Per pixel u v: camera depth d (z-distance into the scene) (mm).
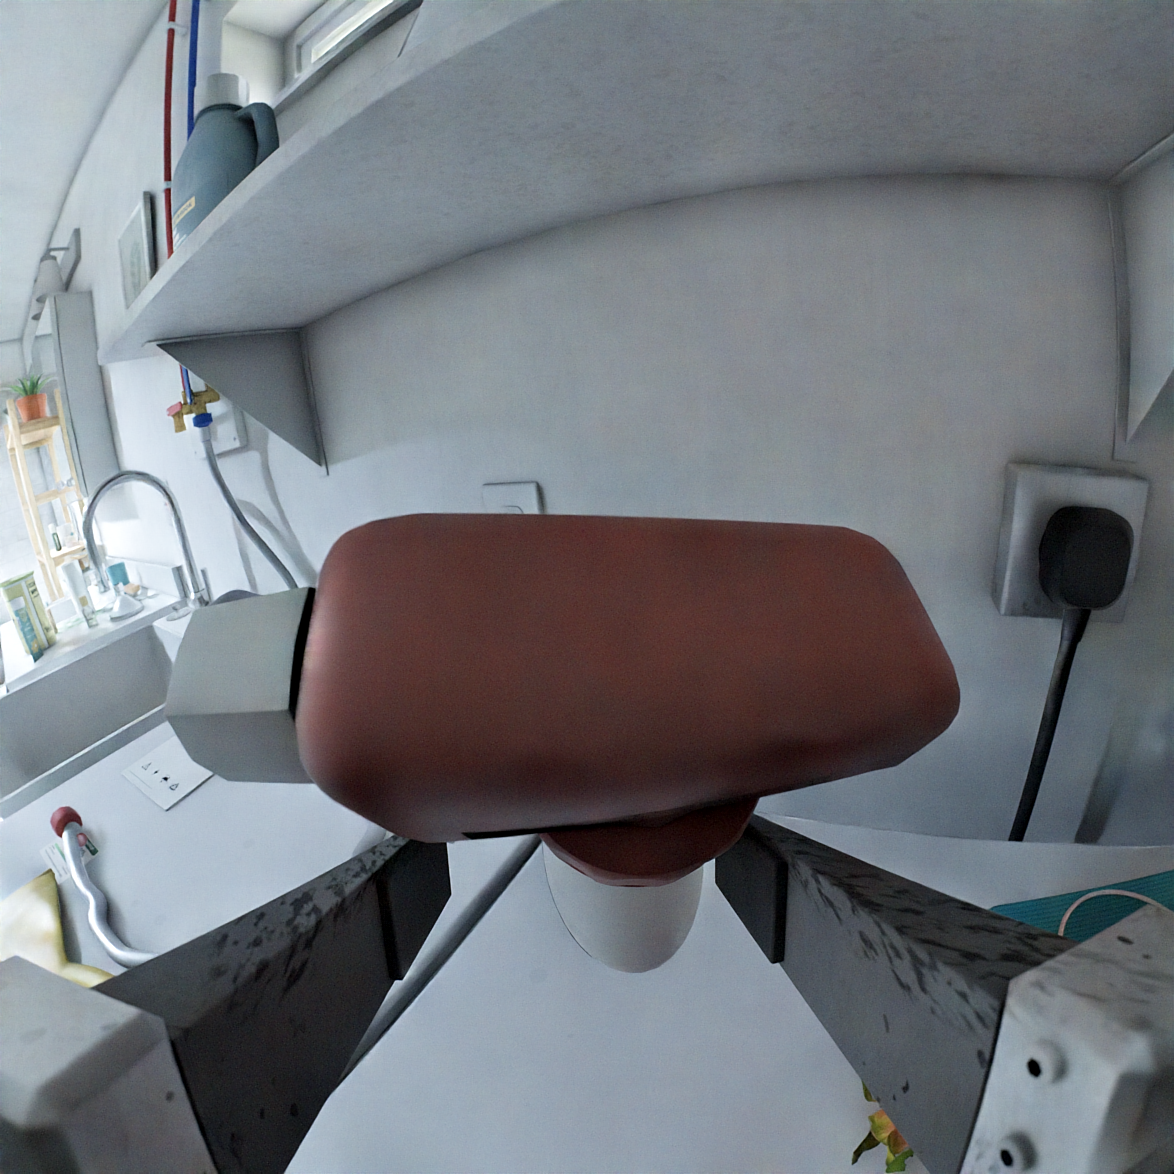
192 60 493
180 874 344
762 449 413
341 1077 211
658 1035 228
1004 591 321
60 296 935
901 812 458
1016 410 301
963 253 279
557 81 180
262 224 267
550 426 497
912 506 368
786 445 402
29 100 549
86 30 467
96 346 1076
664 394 434
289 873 359
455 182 284
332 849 389
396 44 395
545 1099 195
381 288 520
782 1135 158
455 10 210
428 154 236
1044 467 291
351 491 669
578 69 171
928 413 337
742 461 424
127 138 715
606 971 275
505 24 134
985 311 287
